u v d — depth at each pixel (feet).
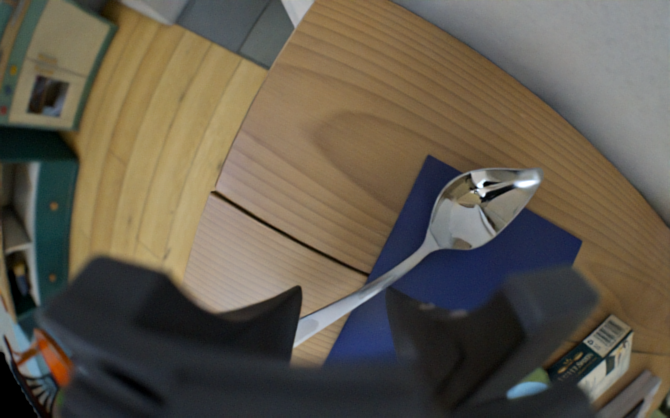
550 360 0.614
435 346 0.208
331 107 0.502
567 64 0.472
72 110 2.049
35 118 1.351
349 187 0.511
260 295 0.487
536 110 0.571
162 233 2.656
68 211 2.187
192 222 2.735
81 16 1.582
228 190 0.473
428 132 0.532
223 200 0.474
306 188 0.498
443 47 0.532
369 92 0.512
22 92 1.000
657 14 0.226
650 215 0.668
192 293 0.460
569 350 0.626
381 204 0.521
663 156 0.485
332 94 0.501
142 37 2.497
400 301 0.336
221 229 0.472
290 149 0.492
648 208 0.664
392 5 0.513
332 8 0.495
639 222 0.656
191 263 0.460
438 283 0.535
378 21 0.510
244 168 0.478
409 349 0.282
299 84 0.490
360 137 0.512
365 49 0.508
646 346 0.733
